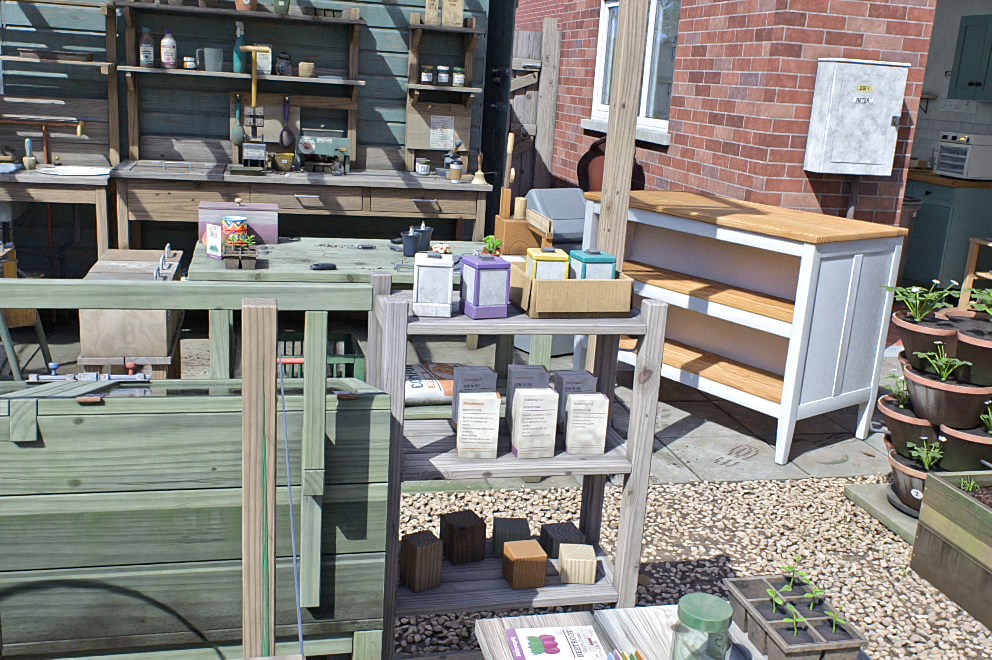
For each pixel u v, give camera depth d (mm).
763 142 5066
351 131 5175
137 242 5072
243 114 5010
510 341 3850
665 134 6193
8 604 1387
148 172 4497
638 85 3155
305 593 1465
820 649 1114
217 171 4713
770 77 4997
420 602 1890
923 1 5022
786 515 3388
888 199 5277
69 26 4818
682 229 4056
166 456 1383
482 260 1778
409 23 5185
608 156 3232
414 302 1767
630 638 1191
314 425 1357
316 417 1355
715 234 3924
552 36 8418
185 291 1269
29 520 1362
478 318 1782
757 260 4120
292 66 5074
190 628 1460
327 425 1427
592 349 3384
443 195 4877
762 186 5085
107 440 1358
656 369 1858
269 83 5102
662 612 1254
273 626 1228
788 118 5019
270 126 5056
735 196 5362
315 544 1448
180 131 5063
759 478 3658
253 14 4785
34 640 1410
